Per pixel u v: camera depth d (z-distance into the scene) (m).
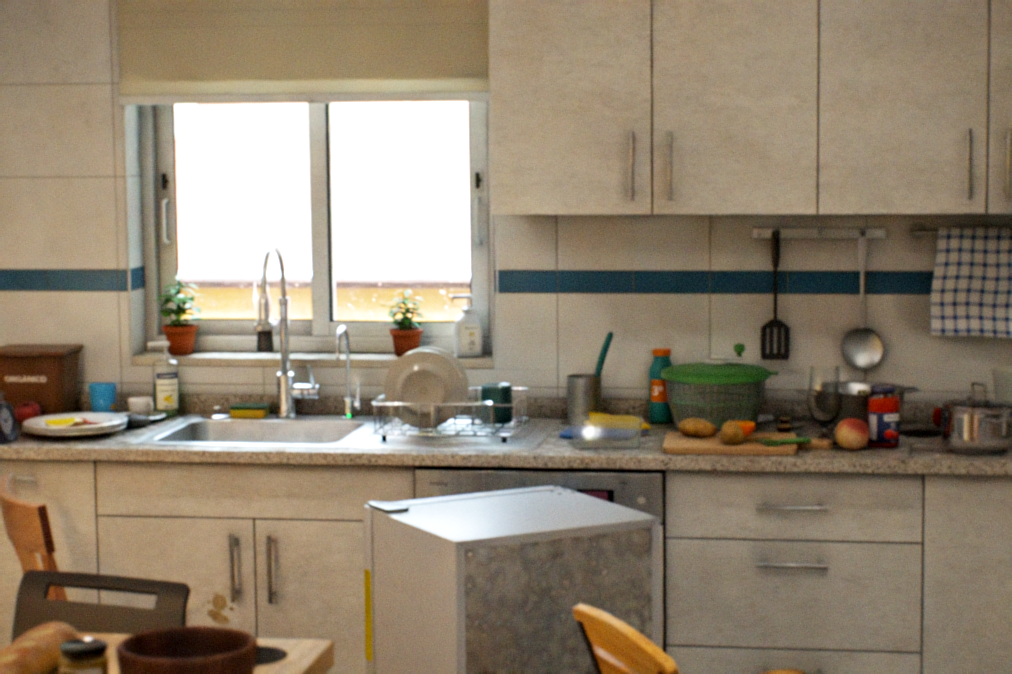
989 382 5.456
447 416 5.301
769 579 5.013
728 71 5.145
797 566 4.955
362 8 5.579
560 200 5.241
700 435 5.143
